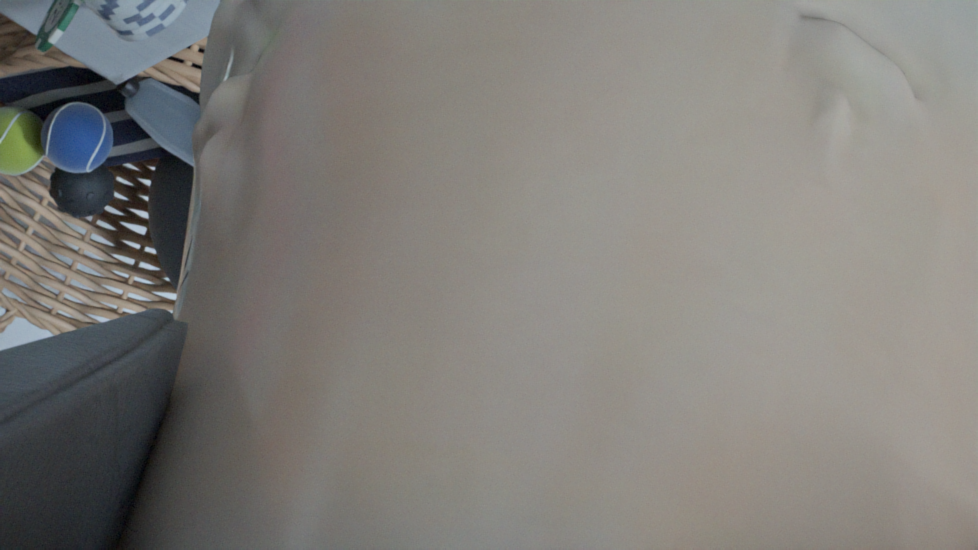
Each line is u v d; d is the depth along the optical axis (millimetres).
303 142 143
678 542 115
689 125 132
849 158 134
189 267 150
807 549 119
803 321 127
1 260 2025
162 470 128
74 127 1783
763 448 120
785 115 134
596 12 138
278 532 115
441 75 139
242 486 119
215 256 144
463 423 117
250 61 157
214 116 155
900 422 128
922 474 127
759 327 125
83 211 1889
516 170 131
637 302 124
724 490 118
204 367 132
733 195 130
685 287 125
